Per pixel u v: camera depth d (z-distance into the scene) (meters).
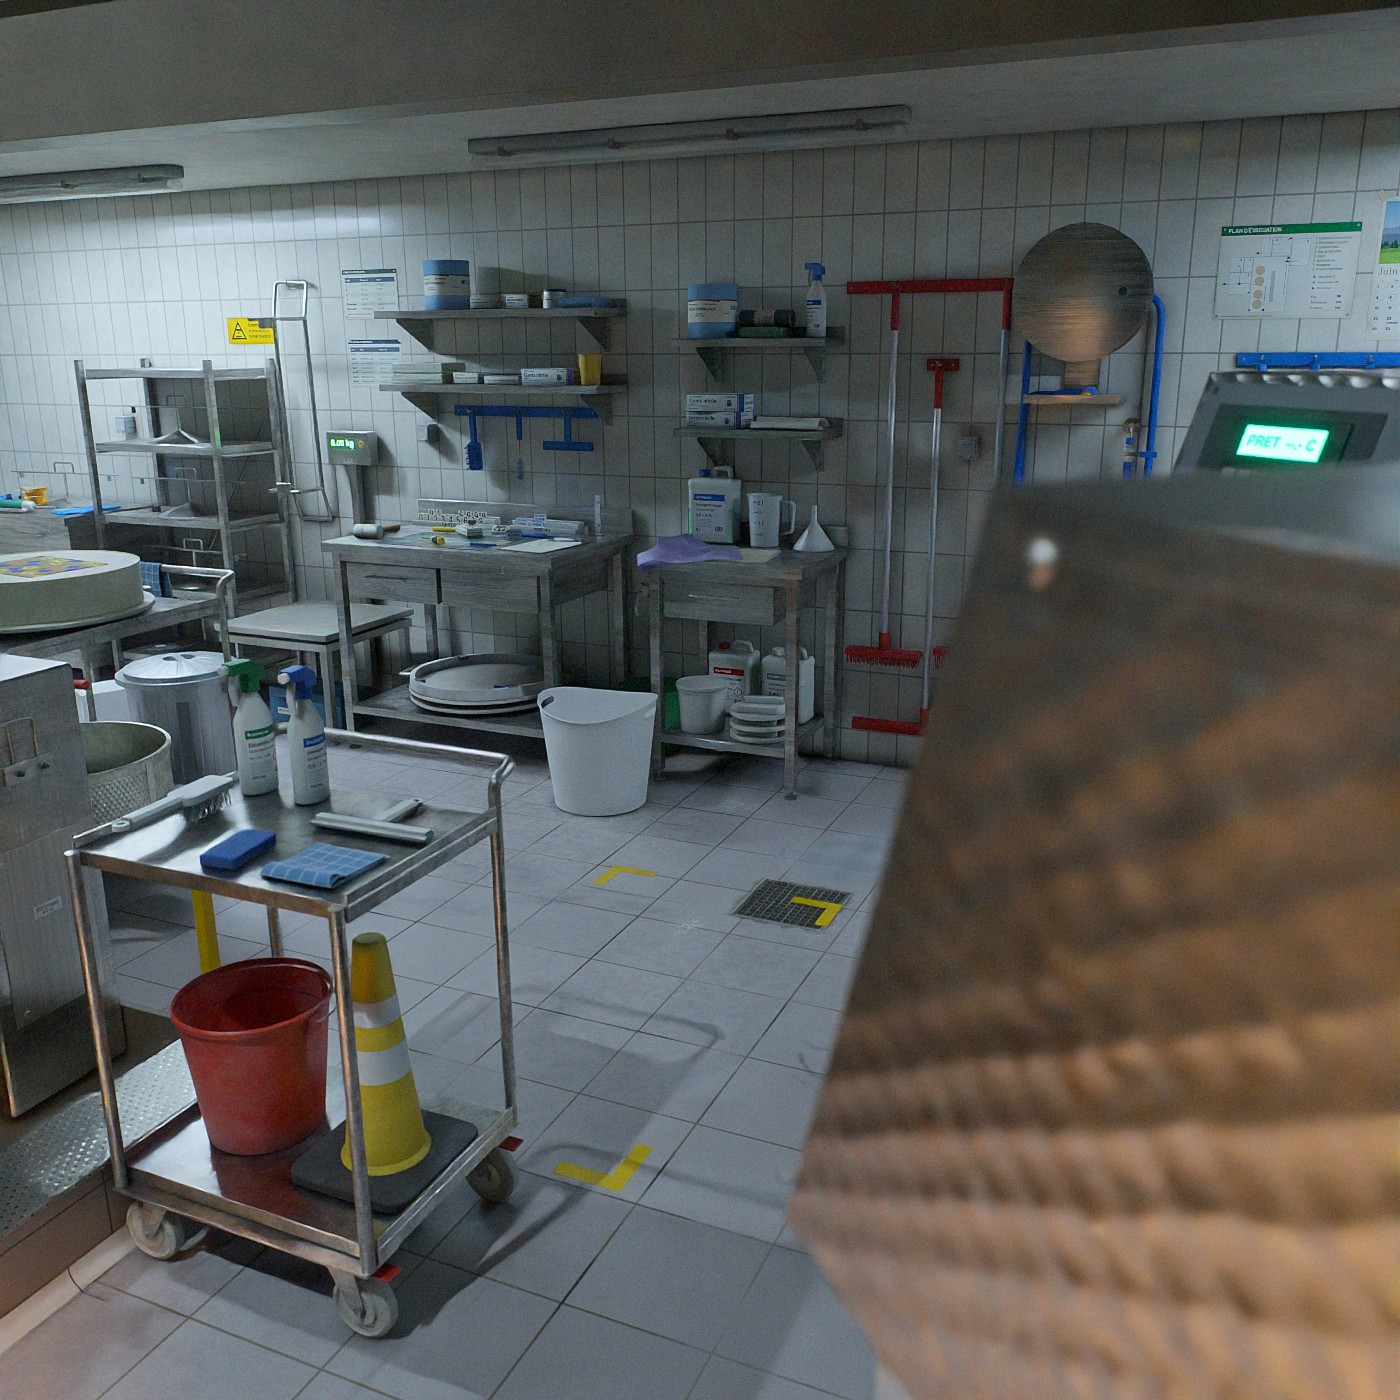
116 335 6.330
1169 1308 0.344
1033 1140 0.398
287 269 5.814
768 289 4.925
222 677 4.715
